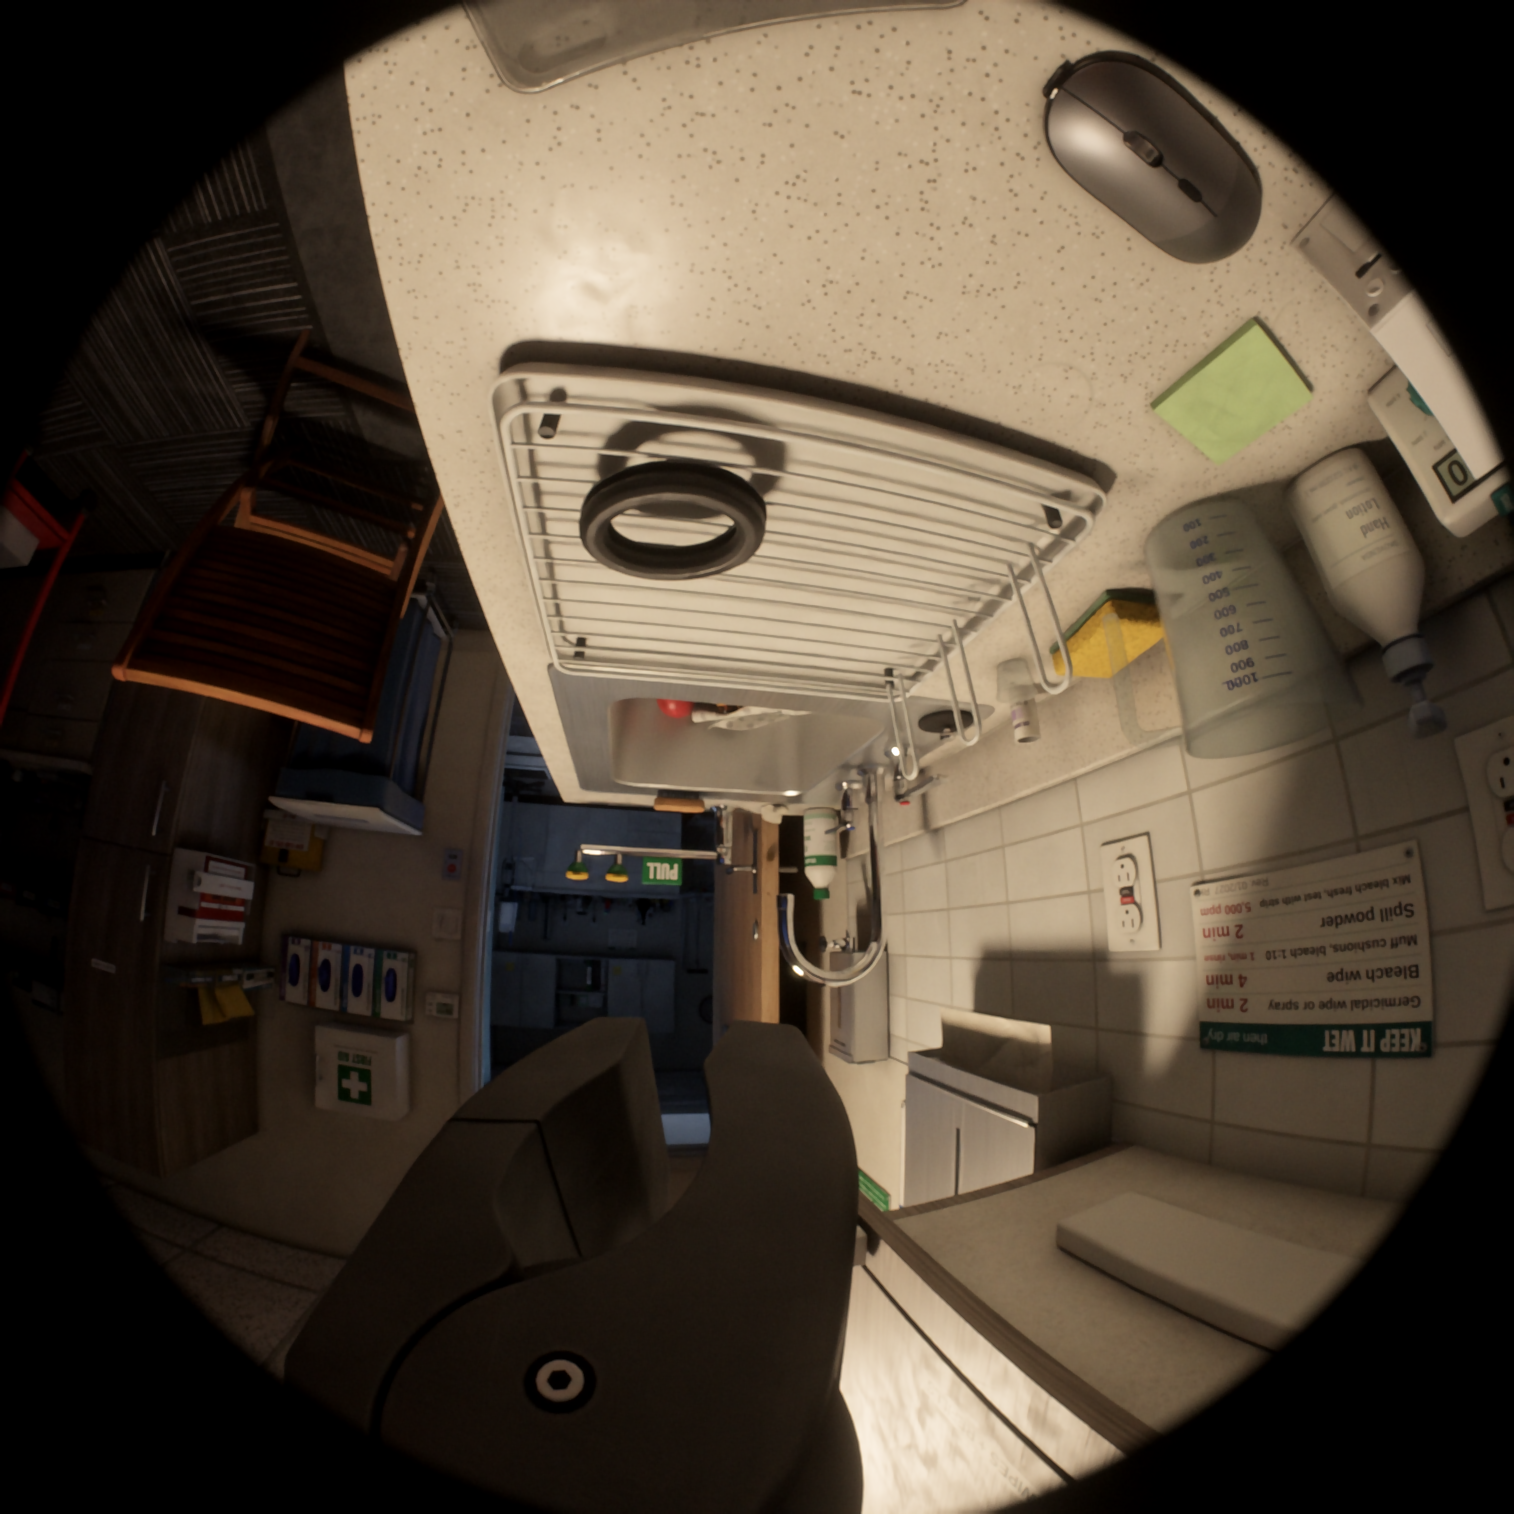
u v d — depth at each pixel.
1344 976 0.266
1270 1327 0.121
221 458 1.130
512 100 0.115
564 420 0.268
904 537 0.366
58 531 0.941
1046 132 0.120
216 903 1.380
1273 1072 0.305
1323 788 0.310
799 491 0.327
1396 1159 0.180
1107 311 0.193
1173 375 0.218
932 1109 0.615
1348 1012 0.255
